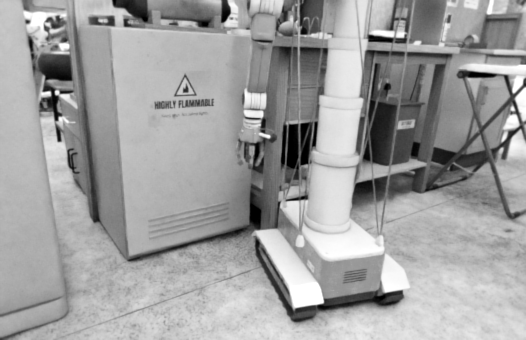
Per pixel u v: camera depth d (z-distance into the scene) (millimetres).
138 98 1368
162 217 1565
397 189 2545
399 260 1697
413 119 2295
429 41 2288
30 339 1161
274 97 1592
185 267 1563
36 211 1103
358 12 1171
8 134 1011
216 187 1678
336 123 1264
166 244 1617
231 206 1758
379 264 1298
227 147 1649
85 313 1279
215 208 1709
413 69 3010
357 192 2456
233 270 1560
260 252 1617
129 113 1365
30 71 1006
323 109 1282
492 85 2797
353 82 1233
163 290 1415
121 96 1332
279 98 1589
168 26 1411
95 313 1282
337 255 1243
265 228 1806
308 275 1318
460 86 2832
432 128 2349
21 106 1010
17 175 1050
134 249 1537
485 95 2781
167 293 1400
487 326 1317
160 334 1206
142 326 1236
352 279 1283
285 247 1490
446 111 2948
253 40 1090
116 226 1606
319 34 1675
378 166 2301
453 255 1762
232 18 1869
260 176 2027
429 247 1822
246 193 1787
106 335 1191
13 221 1076
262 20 1064
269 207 1751
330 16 2036
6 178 1037
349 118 1260
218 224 1746
